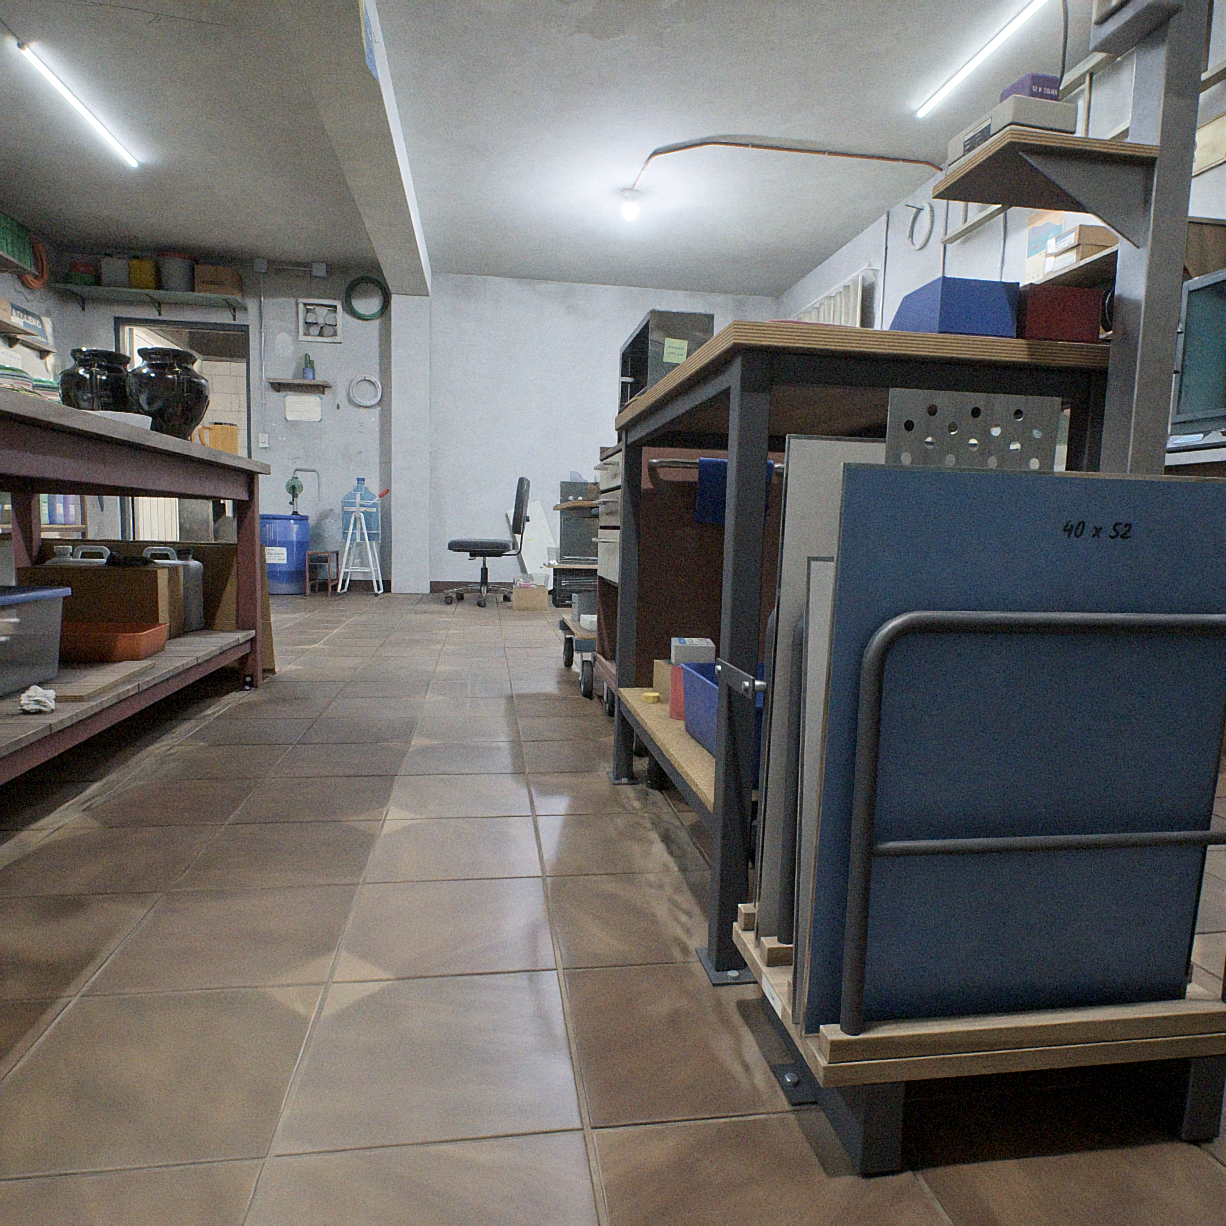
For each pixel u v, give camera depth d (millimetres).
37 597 1739
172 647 2356
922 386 1028
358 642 3934
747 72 3643
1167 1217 702
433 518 6857
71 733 1566
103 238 6057
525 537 6936
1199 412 2267
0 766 1336
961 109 3907
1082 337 1043
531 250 6064
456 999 996
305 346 6563
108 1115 787
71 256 6241
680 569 2020
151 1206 685
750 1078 866
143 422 2028
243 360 9390
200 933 1137
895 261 5064
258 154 4594
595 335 6903
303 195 5155
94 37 3512
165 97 3998
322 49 3169
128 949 1090
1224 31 2816
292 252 6257
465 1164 739
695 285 6815
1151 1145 785
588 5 3206
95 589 2357
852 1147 746
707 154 4444
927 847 716
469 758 2027
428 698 2713
